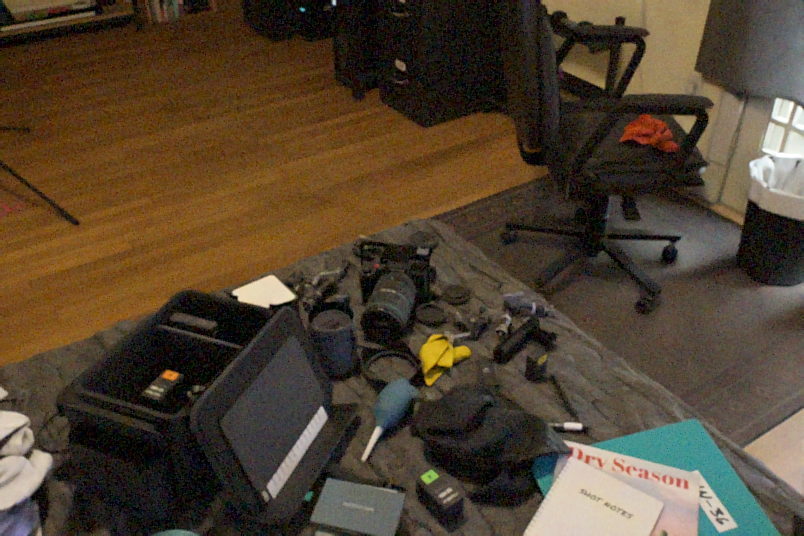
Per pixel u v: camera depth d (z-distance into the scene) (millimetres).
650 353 2371
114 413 1094
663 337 2432
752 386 2252
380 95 3940
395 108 3856
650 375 2293
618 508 1149
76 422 1208
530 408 1366
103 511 1171
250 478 1136
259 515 1151
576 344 1501
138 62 4433
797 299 2582
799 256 2551
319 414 1309
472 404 1231
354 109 3881
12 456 1132
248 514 1129
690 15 2919
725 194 3051
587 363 1458
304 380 1287
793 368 2313
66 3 4914
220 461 1093
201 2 5104
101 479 1133
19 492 1090
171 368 1334
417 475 1243
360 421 1342
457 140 3585
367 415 1356
